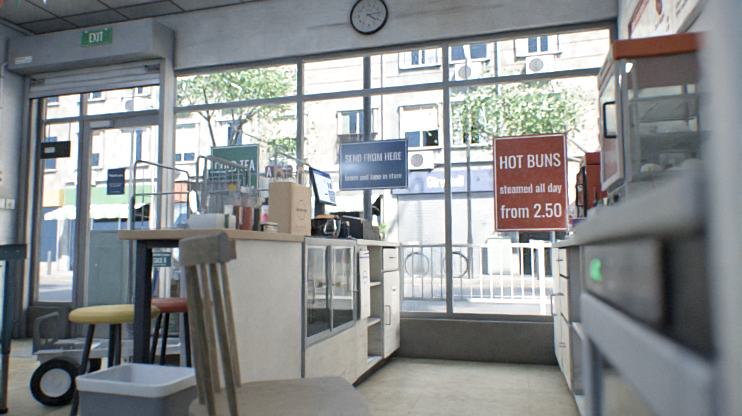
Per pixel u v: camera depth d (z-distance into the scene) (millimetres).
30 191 5300
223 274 1567
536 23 4056
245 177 4591
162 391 1451
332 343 2655
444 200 4218
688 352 289
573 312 2646
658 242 317
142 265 1801
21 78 5292
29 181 5292
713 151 221
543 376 3501
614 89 1845
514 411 2736
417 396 3028
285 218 2447
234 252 1619
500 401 2920
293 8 4655
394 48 4434
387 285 3773
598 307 563
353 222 3321
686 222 248
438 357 4074
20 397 3039
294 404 1363
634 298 382
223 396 1418
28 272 5254
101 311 1844
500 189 4123
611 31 3960
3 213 5070
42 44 5021
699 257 260
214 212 4625
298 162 4601
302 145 4623
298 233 2518
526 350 3898
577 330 2400
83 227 5208
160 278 4694
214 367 1449
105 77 5057
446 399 2963
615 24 3956
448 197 4210
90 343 1901
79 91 5107
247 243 1873
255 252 1928
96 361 3299
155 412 1448
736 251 200
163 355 2330
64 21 5164
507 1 4131
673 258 304
